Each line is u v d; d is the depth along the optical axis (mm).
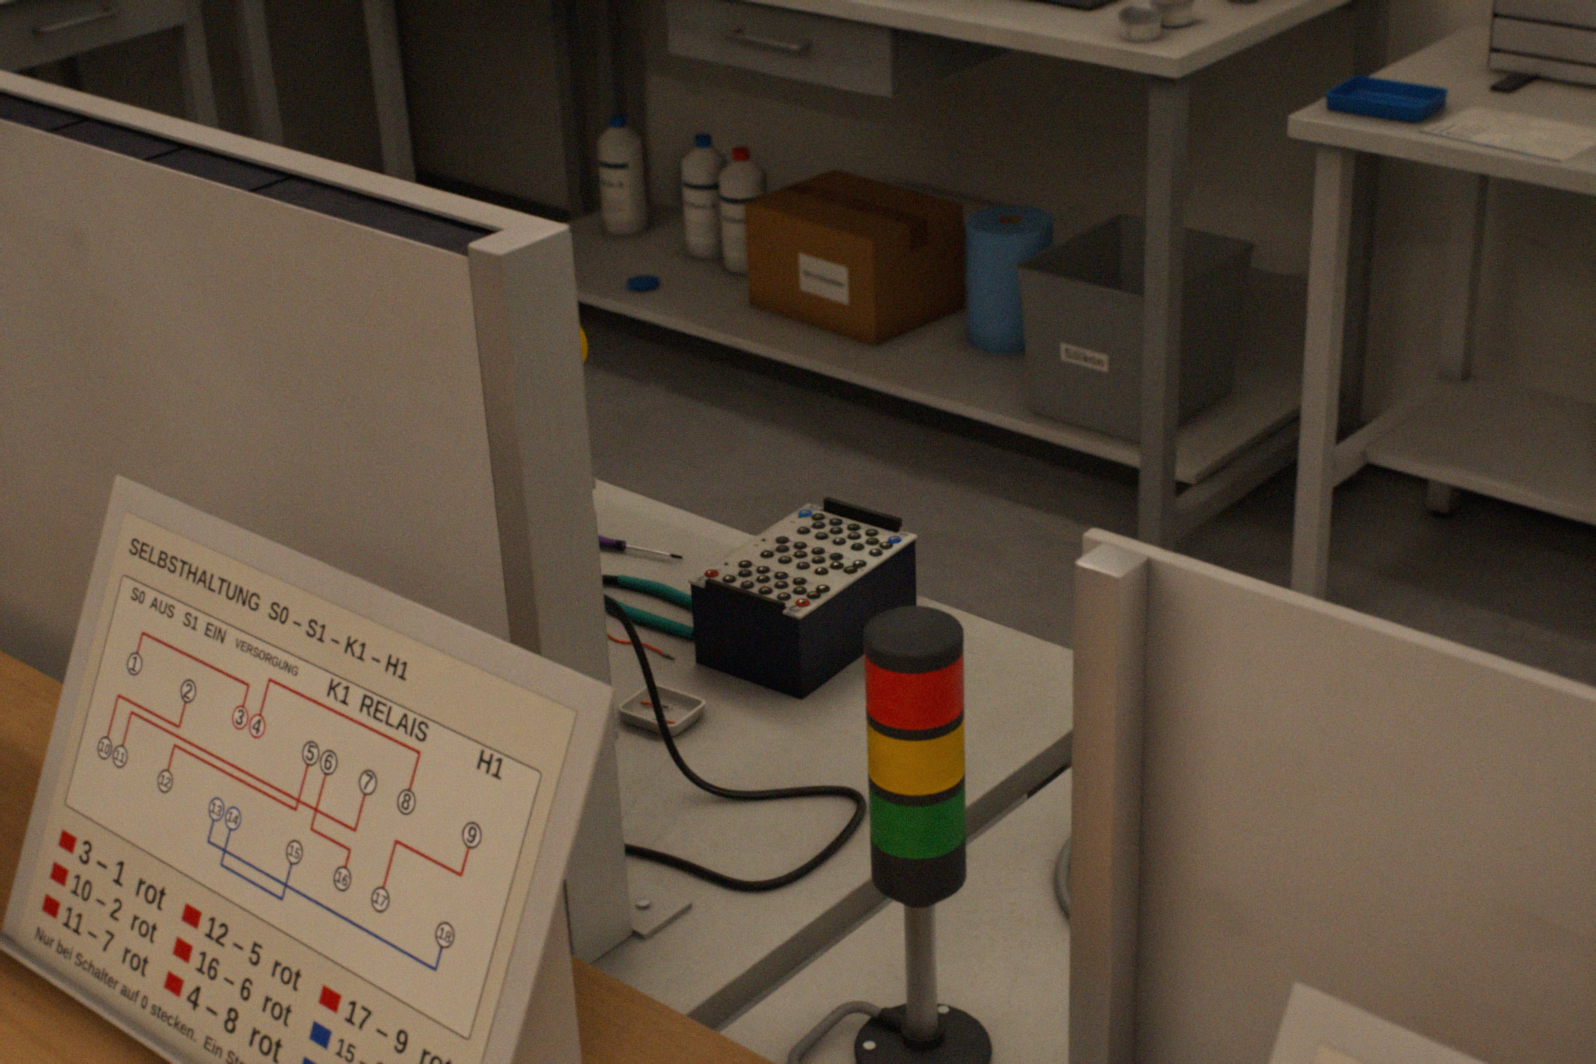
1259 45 3971
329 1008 1409
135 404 1757
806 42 3674
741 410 4449
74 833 1566
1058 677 1981
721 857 1771
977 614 3719
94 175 1676
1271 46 3957
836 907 1716
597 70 5050
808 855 1769
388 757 1399
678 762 1833
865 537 2047
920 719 1414
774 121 4767
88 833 1558
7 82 1838
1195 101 4095
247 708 1476
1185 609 1312
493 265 1418
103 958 1537
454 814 1363
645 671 1800
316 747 1436
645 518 2277
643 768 1884
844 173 4462
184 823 1502
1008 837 1778
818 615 1955
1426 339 3971
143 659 1540
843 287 4229
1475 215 3689
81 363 1787
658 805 1837
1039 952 1653
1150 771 1375
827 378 4564
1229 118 4063
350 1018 1398
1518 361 3874
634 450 4312
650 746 1913
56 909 1570
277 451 1654
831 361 4178
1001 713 1934
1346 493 4035
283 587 1467
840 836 1777
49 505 1906
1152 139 3343
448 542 1558
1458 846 1249
